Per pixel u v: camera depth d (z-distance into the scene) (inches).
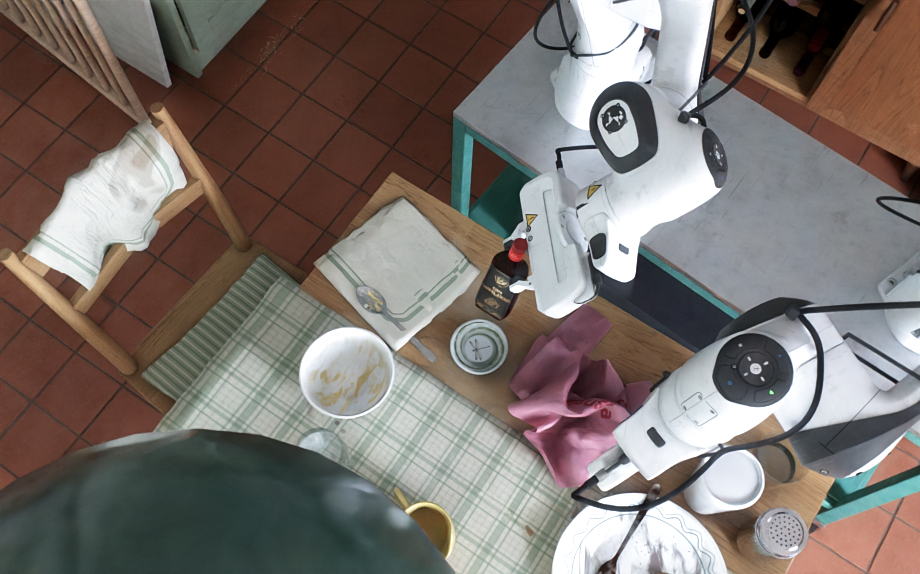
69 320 62.25
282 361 59.04
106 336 66.08
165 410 70.01
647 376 59.04
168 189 64.52
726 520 55.62
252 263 74.66
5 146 99.47
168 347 71.92
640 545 54.75
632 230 43.99
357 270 61.34
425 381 58.72
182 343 70.68
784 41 97.64
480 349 59.30
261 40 104.81
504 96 68.83
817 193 65.71
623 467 39.05
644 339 60.00
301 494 17.96
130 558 15.78
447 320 60.48
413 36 105.08
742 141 67.34
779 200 65.50
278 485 17.93
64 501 17.12
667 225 64.75
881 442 33.49
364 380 58.54
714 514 55.75
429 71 103.29
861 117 91.61
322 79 102.85
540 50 70.40
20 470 86.24
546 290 46.09
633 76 65.03
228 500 17.06
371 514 18.50
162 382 69.56
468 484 56.28
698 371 33.72
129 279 93.60
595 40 59.64
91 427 87.79
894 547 83.65
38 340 91.10
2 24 105.57
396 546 18.11
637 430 37.42
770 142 67.31
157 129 60.05
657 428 37.32
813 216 65.02
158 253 94.70
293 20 105.88
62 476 18.38
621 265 44.00
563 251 46.08
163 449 18.85
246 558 16.13
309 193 97.40
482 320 59.43
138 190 61.54
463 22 105.83
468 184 78.59
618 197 43.50
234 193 97.37
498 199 87.44
